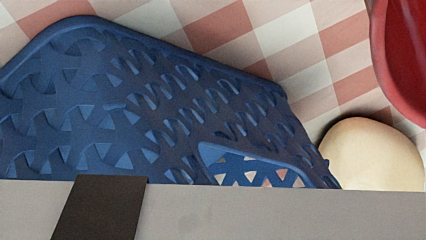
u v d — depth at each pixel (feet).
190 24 1.758
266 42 1.898
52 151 1.555
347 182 2.277
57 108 1.564
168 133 1.568
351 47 2.032
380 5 0.921
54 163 1.544
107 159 1.491
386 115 2.343
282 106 1.984
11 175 1.890
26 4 1.552
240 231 0.430
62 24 1.607
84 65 1.571
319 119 2.231
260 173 2.090
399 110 1.111
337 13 1.910
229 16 1.784
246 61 1.924
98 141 1.506
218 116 1.745
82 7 1.609
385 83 1.046
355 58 2.074
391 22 1.185
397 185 2.323
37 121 1.587
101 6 1.626
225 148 1.681
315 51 1.992
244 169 2.112
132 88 1.575
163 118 1.590
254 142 1.780
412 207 0.462
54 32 1.604
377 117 2.333
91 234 0.416
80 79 1.563
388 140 2.263
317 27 1.923
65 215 0.435
